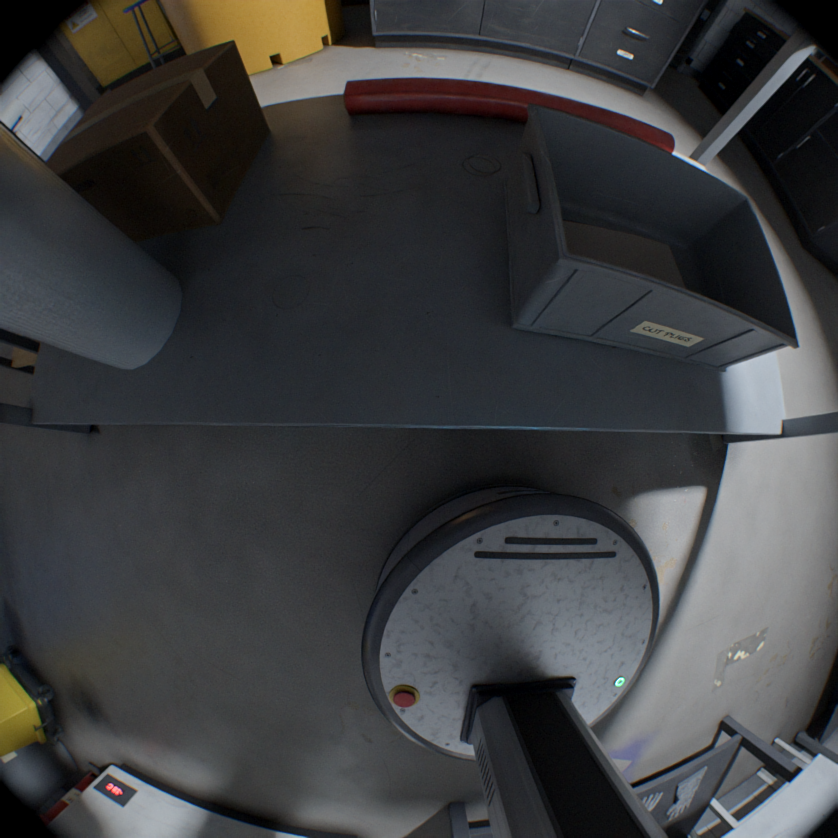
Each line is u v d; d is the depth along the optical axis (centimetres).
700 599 65.3
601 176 40.8
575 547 39.8
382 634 37.3
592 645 38.2
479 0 57.9
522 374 46.0
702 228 44.4
